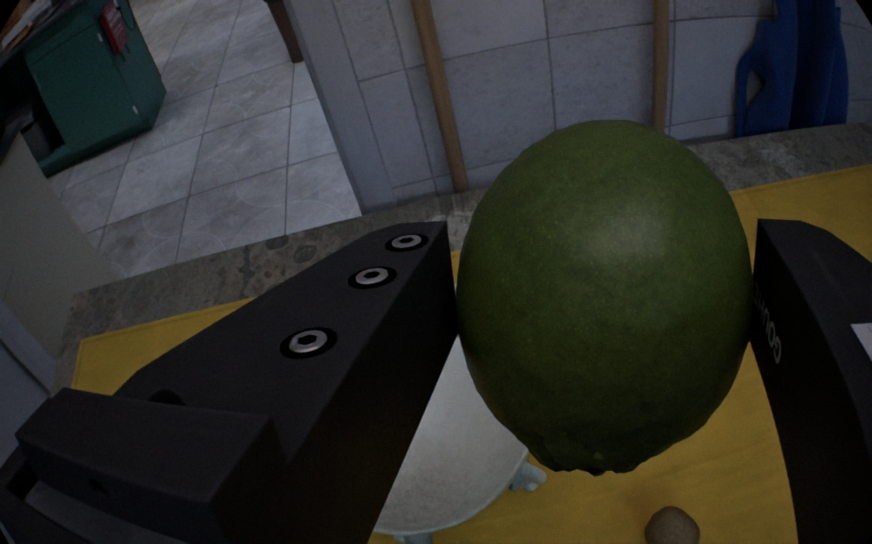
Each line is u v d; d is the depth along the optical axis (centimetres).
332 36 72.3
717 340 9.2
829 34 65.4
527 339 9.8
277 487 5.7
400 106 83.6
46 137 277.2
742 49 82.3
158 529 5.1
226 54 323.2
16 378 110.9
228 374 7.8
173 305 72.6
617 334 9.1
